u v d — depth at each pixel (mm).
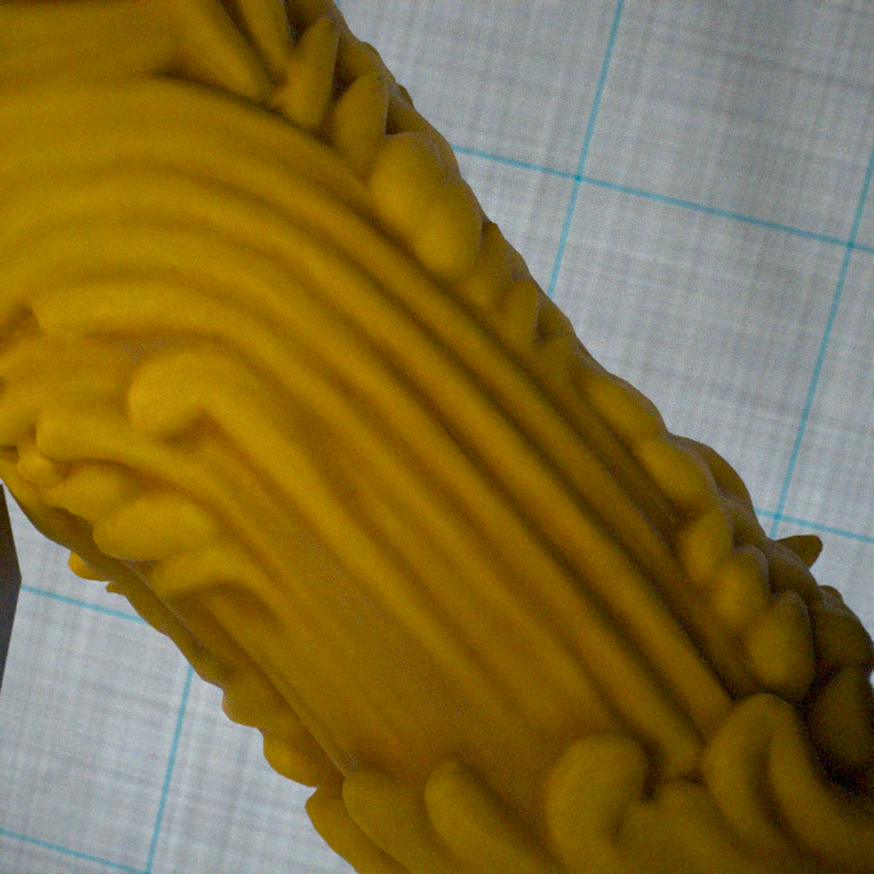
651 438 121
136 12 109
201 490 110
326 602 110
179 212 107
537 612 109
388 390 109
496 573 109
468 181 368
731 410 366
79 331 109
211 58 111
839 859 106
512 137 365
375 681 110
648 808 105
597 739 106
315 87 114
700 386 367
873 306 360
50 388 112
